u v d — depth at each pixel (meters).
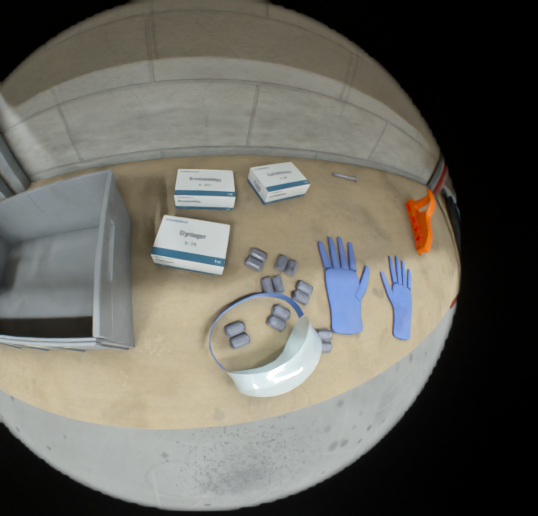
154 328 0.337
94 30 0.197
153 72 0.343
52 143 0.450
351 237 0.431
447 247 0.427
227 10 0.197
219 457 0.340
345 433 0.329
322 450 0.314
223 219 0.448
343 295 0.355
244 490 0.265
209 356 0.315
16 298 0.343
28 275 0.371
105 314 0.217
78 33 0.183
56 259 0.392
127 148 0.523
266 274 0.386
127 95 0.385
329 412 0.379
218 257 0.353
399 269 0.380
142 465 0.318
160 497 0.243
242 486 0.277
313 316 0.344
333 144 0.534
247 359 0.312
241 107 0.442
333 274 0.379
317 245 0.419
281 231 0.435
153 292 0.368
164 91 0.391
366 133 0.472
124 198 0.480
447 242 0.440
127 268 0.361
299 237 0.428
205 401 0.279
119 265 0.316
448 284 0.345
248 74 0.360
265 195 0.449
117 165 0.547
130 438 0.360
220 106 0.438
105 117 0.425
